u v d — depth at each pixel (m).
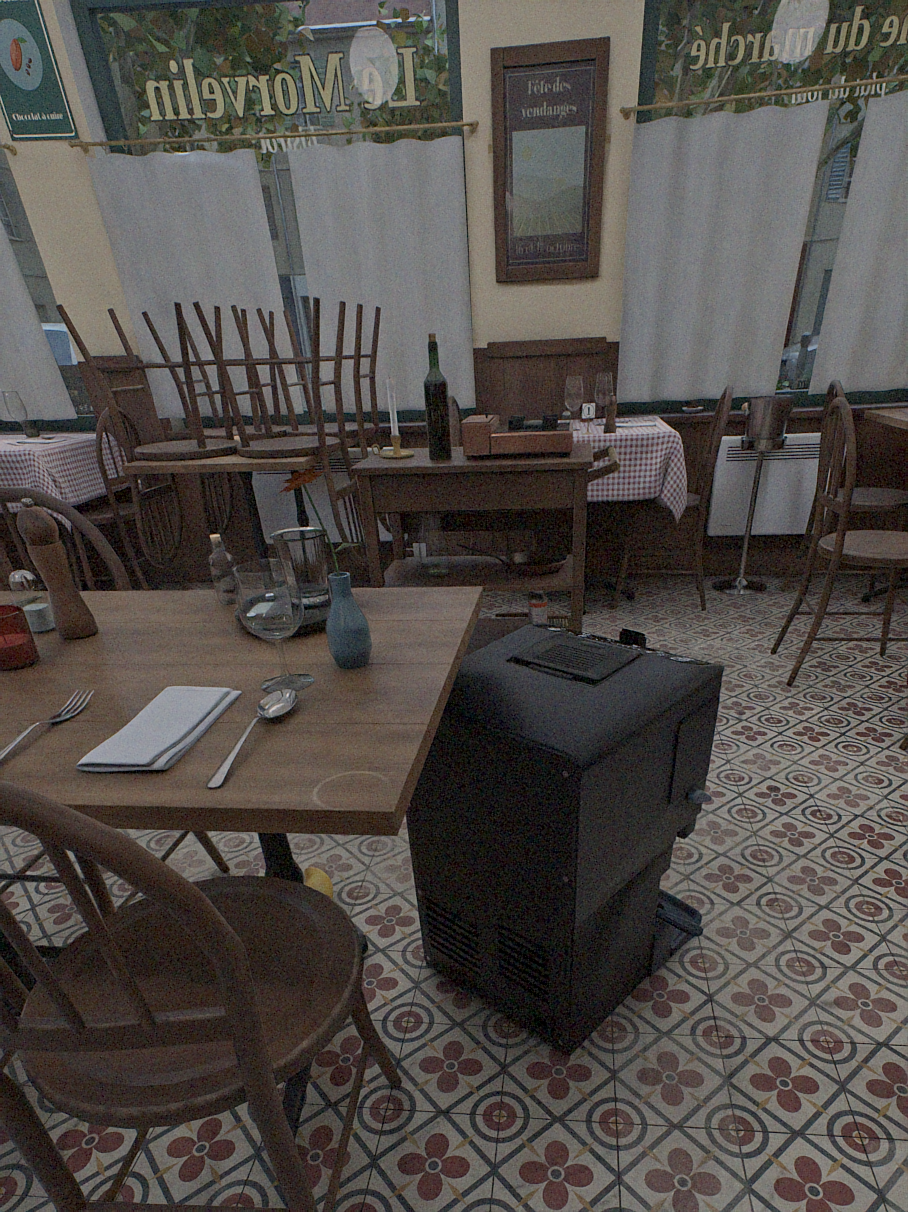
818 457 3.436
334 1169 0.969
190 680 0.890
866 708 2.475
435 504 2.255
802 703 2.526
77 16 3.003
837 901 1.653
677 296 3.172
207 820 0.650
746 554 3.578
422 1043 1.362
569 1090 1.266
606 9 2.755
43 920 1.700
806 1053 1.310
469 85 2.894
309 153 2.996
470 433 2.179
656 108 2.833
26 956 0.543
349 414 3.712
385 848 1.892
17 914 1.722
